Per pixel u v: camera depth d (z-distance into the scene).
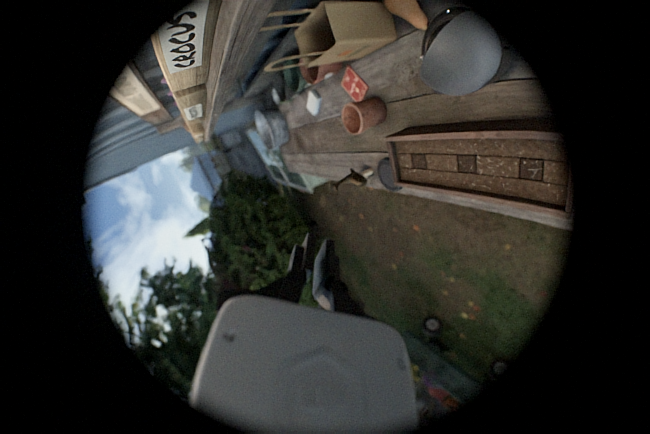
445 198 0.620
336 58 0.553
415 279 2.516
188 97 0.307
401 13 0.418
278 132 1.276
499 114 0.402
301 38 0.533
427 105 0.533
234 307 0.094
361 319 0.112
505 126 0.353
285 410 0.067
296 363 0.083
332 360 0.089
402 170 0.605
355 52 0.543
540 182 0.328
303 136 1.222
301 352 0.087
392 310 3.456
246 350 0.081
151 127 1.545
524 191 0.359
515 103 0.366
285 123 1.336
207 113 0.449
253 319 0.092
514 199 0.373
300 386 0.076
